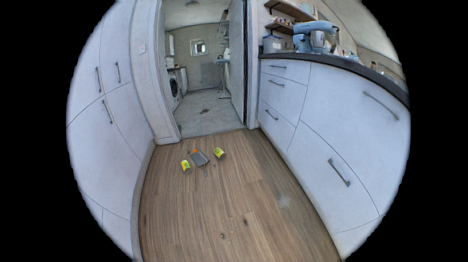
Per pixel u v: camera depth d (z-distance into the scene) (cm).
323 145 39.4
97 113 16.4
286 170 78.8
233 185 70.4
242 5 54.6
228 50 209.4
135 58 46.2
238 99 145.0
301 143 56.5
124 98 46.3
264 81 89.0
